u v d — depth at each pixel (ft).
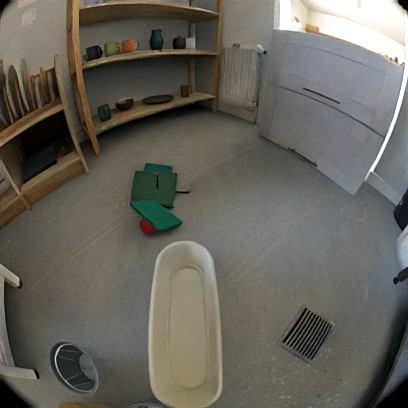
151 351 0.729
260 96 3.872
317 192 2.438
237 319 1.242
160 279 1.172
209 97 4.387
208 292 1.220
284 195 2.367
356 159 2.131
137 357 0.931
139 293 1.384
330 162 2.595
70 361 0.646
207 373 0.821
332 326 1.032
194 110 4.961
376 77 1.180
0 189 1.596
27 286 1.122
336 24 5.311
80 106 3.044
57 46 1.751
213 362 0.774
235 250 1.758
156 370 0.661
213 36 3.583
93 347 0.905
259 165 2.881
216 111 4.899
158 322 0.960
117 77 3.369
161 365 0.759
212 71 4.401
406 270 0.972
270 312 1.267
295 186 2.521
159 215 1.863
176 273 1.516
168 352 0.946
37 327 0.824
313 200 2.306
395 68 0.784
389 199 2.364
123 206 2.149
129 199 2.242
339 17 4.624
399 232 1.729
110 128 4.044
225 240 1.846
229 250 1.758
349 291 1.274
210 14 2.729
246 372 0.862
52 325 0.922
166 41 3.528
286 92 2.707
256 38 2.909
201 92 5.174
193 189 2.409
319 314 1.162
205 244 1.807
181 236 1.870
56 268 1.406
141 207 1.826
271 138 3.546
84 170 2.654
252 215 2.100
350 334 0.904
